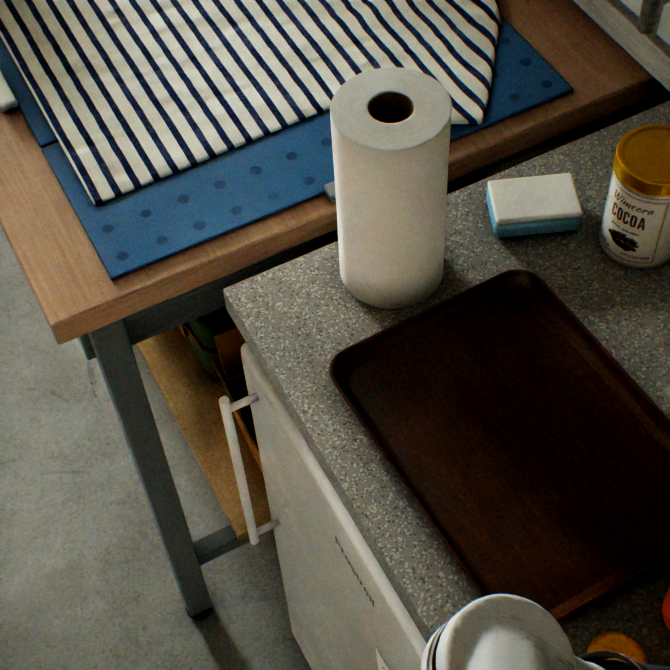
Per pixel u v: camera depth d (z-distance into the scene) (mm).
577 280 1230
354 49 1468
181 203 1330
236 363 1887
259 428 1374
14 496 2150
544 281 1203
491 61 1445
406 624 1082
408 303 1215
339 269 1254
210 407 1985
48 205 1344
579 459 1095
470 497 1077
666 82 757
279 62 1460
